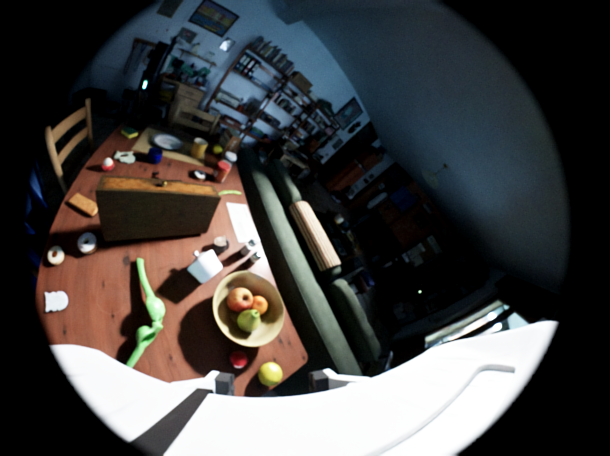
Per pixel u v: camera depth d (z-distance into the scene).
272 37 1.172
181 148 0.618
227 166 0.668
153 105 1.093
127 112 0.963
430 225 3.808
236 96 1.916
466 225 2.240
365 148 4.447
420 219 4.027
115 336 0.139
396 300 3.210
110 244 0.226
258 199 0.831
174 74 0.998
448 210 2.871
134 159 0.376
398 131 2.572
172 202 0.311
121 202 0.199
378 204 4.731
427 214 3.754
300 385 0.546
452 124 1.018
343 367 0.466
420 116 1.488
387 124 2.759
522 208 0.548
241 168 1.006
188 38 0.707
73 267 0.114
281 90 1.856
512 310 0.618
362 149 4.481
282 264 0.672
